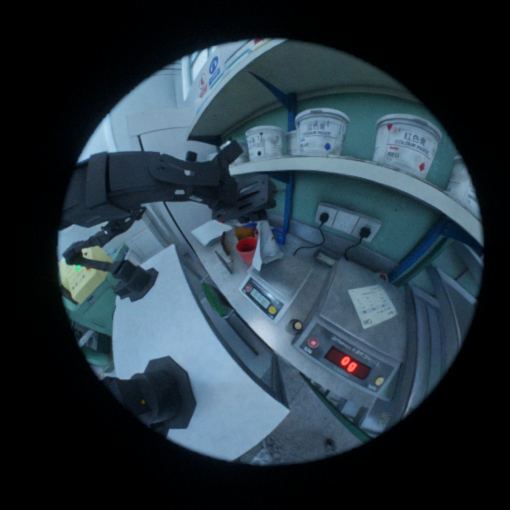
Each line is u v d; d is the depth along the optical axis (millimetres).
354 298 207
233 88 114
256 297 311
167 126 241
